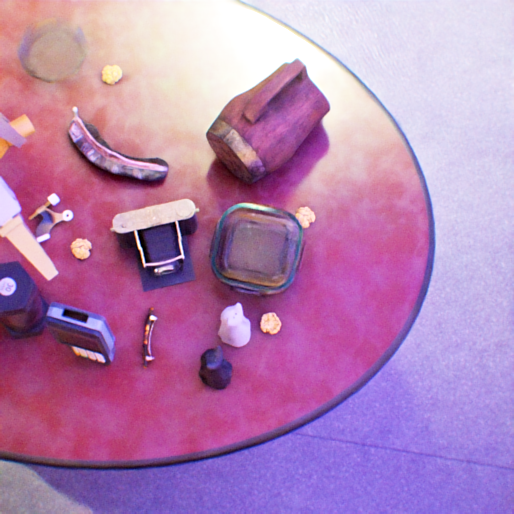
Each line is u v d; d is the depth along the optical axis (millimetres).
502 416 2725
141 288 2266
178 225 2291
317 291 2258
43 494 2702
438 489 2687
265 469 2706
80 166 2331
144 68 2380
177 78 2373
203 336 2240
